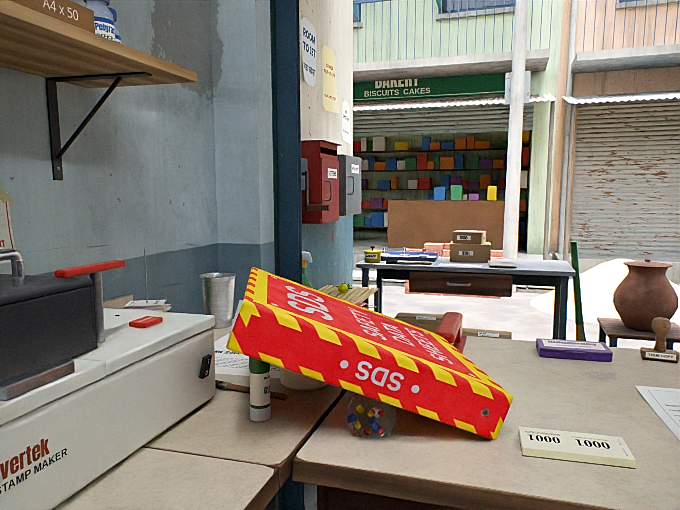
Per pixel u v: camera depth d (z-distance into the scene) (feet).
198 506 1.601
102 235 3.909
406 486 1.770
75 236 3.670
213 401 2.389
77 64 3.040
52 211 3.482
